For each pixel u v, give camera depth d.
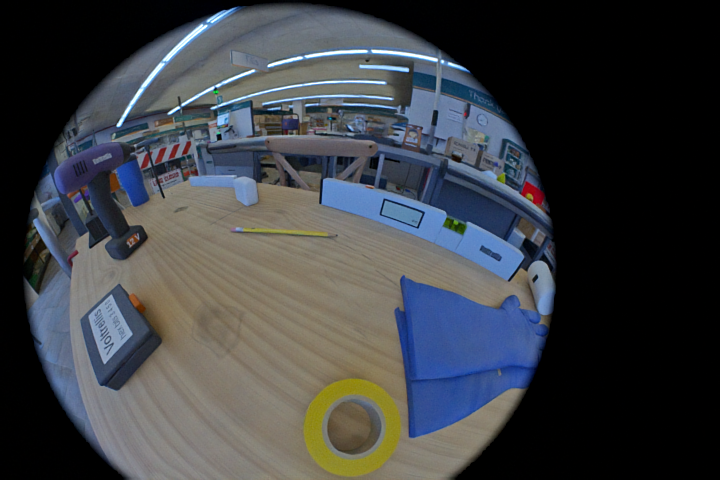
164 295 0.179
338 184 0.301
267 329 0.149
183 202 0.417
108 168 0.170
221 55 2.206
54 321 0.809
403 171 2.942
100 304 0.136
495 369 0.089
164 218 0.347
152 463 0.058
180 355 0.128
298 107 7.751
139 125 5.149
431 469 0.051
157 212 0.385
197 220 0.321
